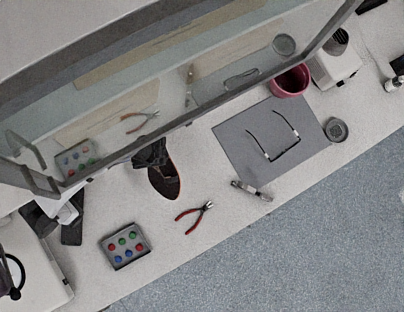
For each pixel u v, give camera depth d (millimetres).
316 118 1500
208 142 1448
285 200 1446
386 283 2365
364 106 1532
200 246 1393
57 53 312
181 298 2235
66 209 1139
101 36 318
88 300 1327
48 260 1249
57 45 311
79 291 1328
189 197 1414
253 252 2313
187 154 1434
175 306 2225
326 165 1480
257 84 828
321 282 2326
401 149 2503
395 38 1596
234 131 1460
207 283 2262
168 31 353
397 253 2400
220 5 358
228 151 1448
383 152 2486
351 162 2452
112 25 320
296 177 1462
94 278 1340
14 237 1237
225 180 1435
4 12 311
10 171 467
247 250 2312
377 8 1609
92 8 318
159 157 1101
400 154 2497
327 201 2401
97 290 1335
